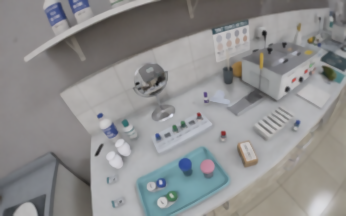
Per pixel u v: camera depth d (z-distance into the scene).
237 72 0.826
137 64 0.699
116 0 0.405
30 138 0.640
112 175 0.545
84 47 0.569
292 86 0.611
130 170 0.557
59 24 0.366
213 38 0.776
